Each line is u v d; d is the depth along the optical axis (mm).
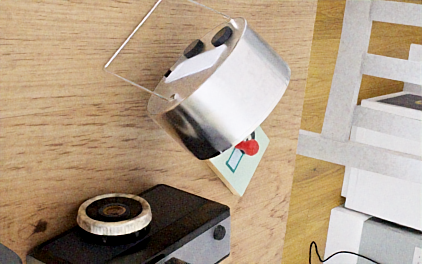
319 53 2243
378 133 2481
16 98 363
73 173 408
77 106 399
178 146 483
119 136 433
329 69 2323
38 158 384
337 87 1130
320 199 2480
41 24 366
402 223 2465
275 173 600
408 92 2794
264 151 562
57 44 378
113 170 435
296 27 576
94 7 393
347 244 2548
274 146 589
